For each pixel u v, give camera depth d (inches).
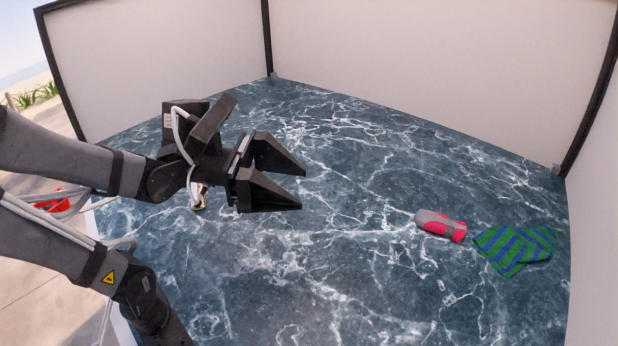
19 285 42.77
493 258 15.69
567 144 21.54
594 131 16.93
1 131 4.70
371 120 36.00
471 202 21.17
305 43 46.21
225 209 22.31
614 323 5.83
